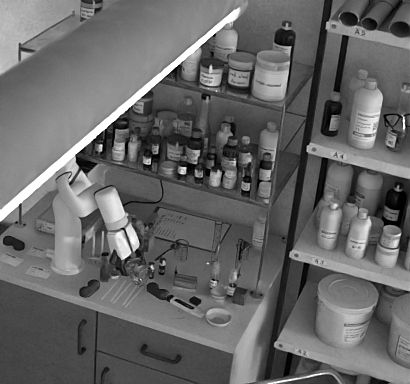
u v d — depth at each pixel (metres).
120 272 3.125
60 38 0.581
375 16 2.715
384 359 3.336
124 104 0.612
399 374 3.268
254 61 3.019
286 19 3.299
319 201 3.491
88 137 0.603
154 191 3.838
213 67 3.011
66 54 0.555
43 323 3.349
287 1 3.267
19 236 3.517
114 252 3.085
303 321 3.496
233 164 3.249
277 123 3.497
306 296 3.638
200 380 3.195
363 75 3.084
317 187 3.508
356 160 2.948
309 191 3.576
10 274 3.299
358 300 3.312
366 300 3.316
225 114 3.389
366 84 2.897
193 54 3.026
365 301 3.311
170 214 3.747
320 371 2.983
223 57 3.131
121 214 3.054
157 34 0.635
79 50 0.563
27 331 3.399
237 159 3.251
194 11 0.693
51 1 3.614
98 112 0.561
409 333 3.221
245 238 3.650
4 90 0.501
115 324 3.221
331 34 3.263
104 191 3.030
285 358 3.980
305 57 3.338
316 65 2.852
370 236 3.231
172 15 0.662
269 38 3.355
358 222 3.102
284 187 3.608
